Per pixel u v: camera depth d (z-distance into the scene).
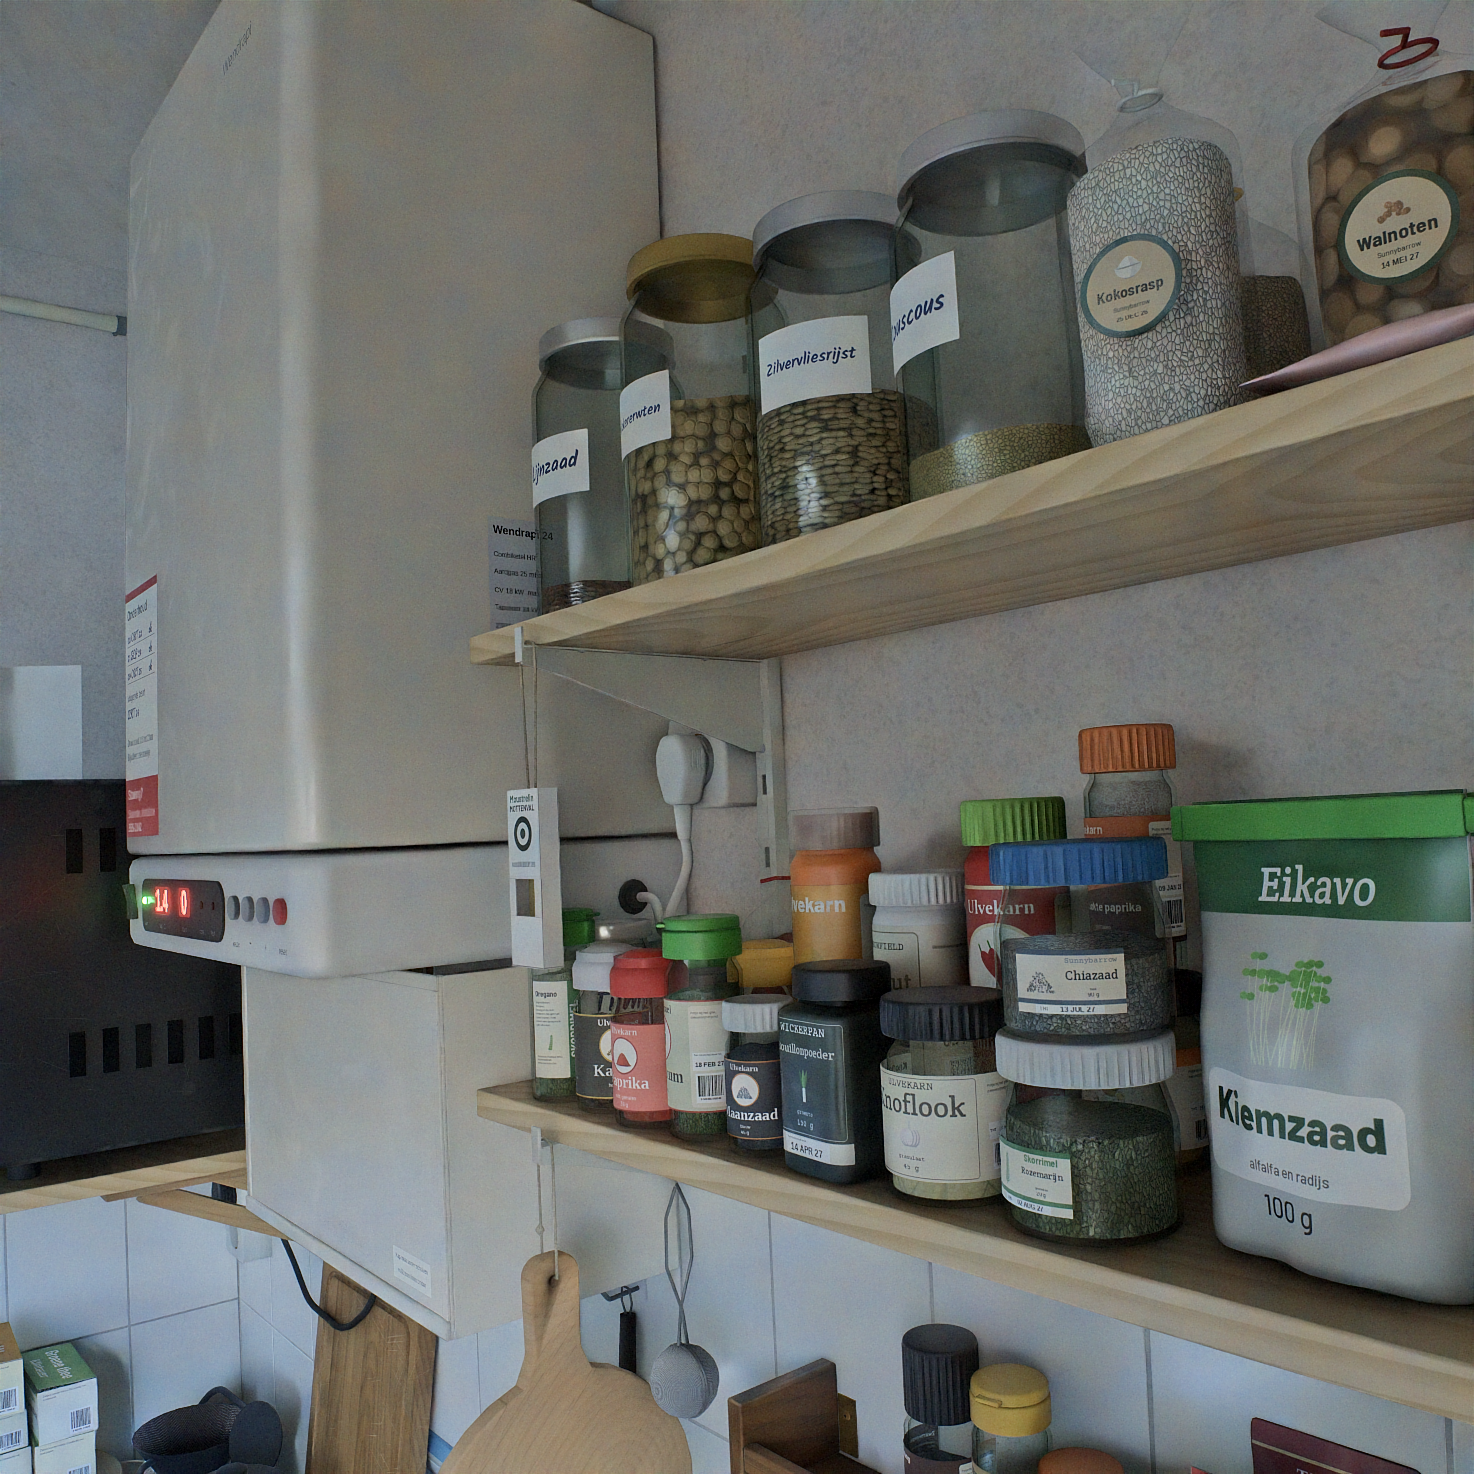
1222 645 0.606
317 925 0.751
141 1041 1.103
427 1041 0.826
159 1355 1.664
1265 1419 0.578
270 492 0.790
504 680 0.846
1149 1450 0.626
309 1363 1.527
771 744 0.846
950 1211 0.505
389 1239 0.872
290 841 0.756
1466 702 0.518
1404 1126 0.382
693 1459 0.920
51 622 1.664
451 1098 0.812
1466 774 0.518
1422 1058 0.381
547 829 0.716
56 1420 1.399
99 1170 1.090
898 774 0.773
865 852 0.662
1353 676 0.556
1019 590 0.626
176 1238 1.694
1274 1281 0.411
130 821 1.054
